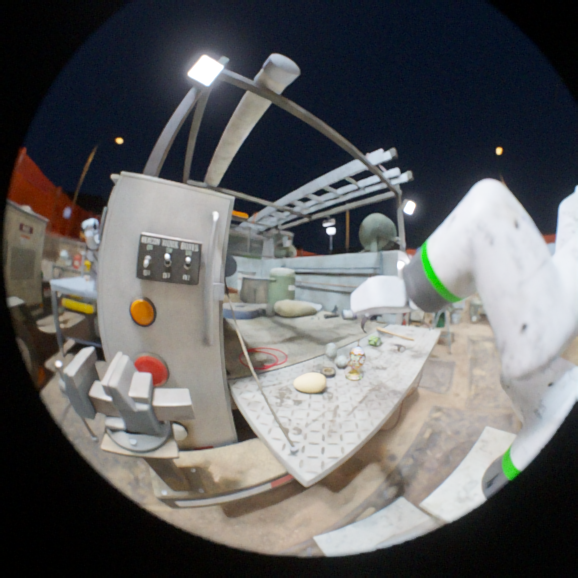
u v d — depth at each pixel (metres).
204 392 0.340
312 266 2.056
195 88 0.385
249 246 2.946
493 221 0.100
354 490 0.255
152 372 0.246
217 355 0.396
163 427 0.126
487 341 1.672
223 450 0.270
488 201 0.105
